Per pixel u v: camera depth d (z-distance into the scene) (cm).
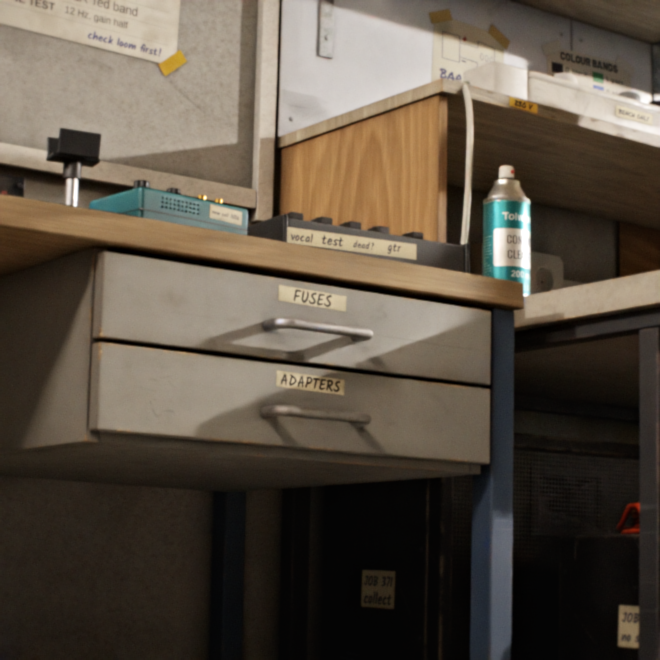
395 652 225.3
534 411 268.9
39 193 224.4
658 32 292.0
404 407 180.8
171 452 169.5
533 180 262.0
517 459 233.0
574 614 213.6
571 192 268.9
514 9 278.9
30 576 217.3
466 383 187.4
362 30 259.2
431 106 219.7
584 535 216.2
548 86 230.1
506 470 189.5
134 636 225.2
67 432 163.1
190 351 170.8
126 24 235.1
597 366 232.0
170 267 165.6
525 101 226.0
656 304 183.9
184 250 166.3
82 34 230.7
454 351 185.8
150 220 164.4
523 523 232.3
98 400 159.3
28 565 217.3
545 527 234.1
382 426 178.8
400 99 224.5
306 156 241.8
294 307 173.8
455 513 225.7
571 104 232.3
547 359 226.4
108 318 160.9
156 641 227.1
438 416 183.4
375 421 178.3
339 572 237.7
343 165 234.2
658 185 262.8
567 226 281.4
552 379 246.1
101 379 159.7
